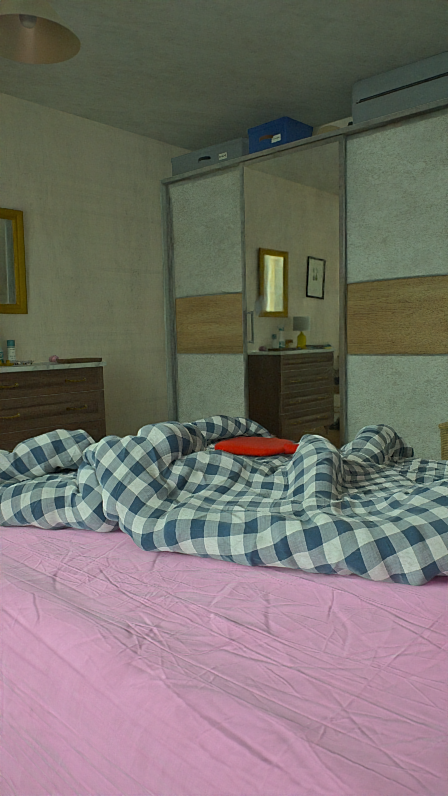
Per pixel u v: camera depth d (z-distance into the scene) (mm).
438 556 1034
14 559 1243
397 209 3385
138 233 4470
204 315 4464
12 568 1174
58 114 3917
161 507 1255
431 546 1041
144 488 1258
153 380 4659
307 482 1294
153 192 4558
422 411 3401
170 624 945
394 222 3404
